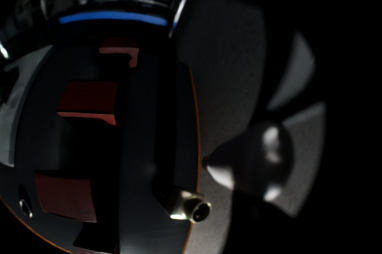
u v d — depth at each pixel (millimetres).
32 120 118
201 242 99
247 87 126
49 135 121
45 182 60
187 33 405
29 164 89
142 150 149
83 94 109
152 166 142
